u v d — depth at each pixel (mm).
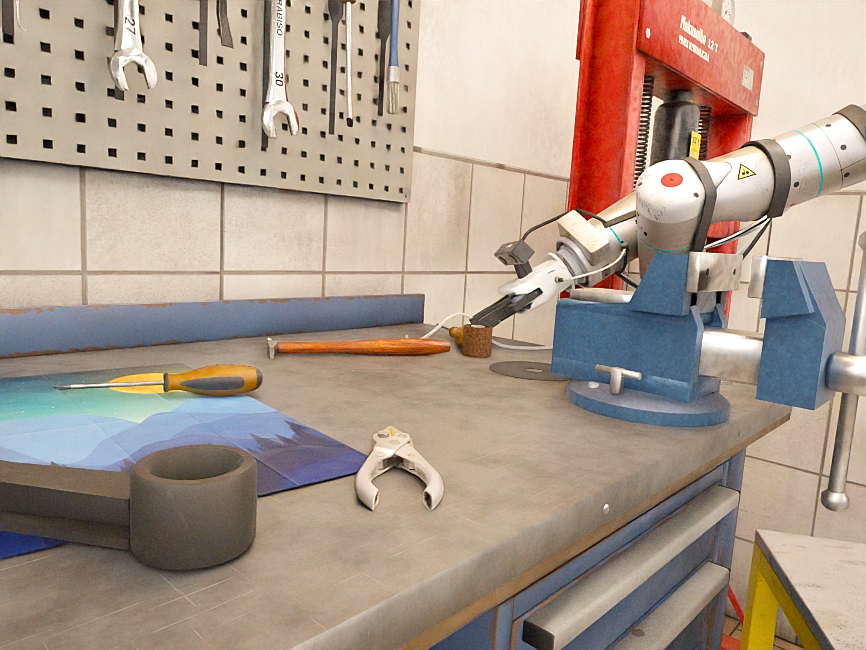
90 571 315
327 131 1085
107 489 340
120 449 479
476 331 945
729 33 1379
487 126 1425
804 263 586
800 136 881
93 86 812
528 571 398
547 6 1528
